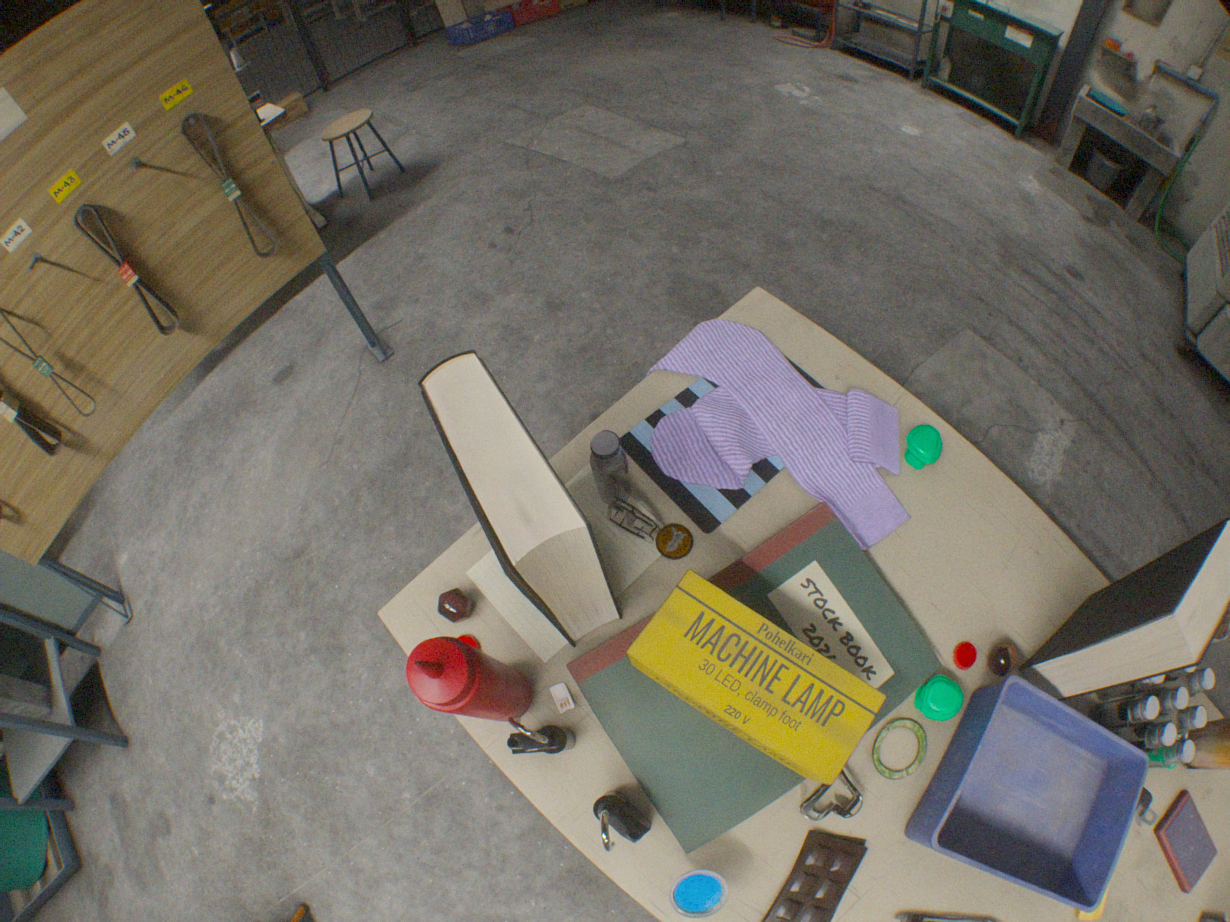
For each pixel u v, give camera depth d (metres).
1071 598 0.458
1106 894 0.278
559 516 0.321
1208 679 0.290
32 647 1.207
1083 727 0.341
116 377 1.135
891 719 0.444
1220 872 0.243
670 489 0.575
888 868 0.371
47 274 0.778
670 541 0.552
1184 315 1.573
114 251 0.920
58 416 1.006
